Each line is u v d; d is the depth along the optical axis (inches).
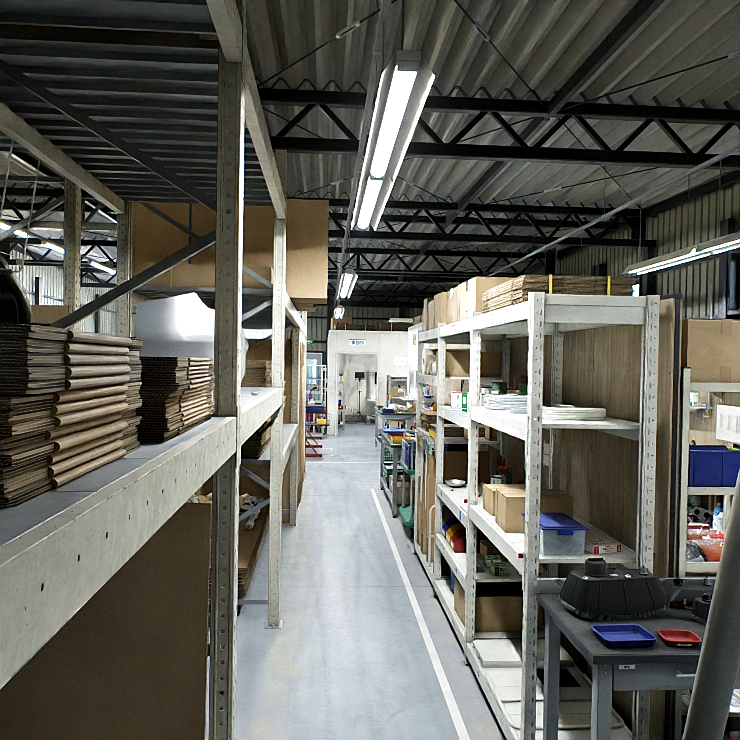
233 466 84.57
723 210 301.33
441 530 201.99
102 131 84.04
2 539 26.23
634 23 151.70
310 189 340.35
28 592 25.17
